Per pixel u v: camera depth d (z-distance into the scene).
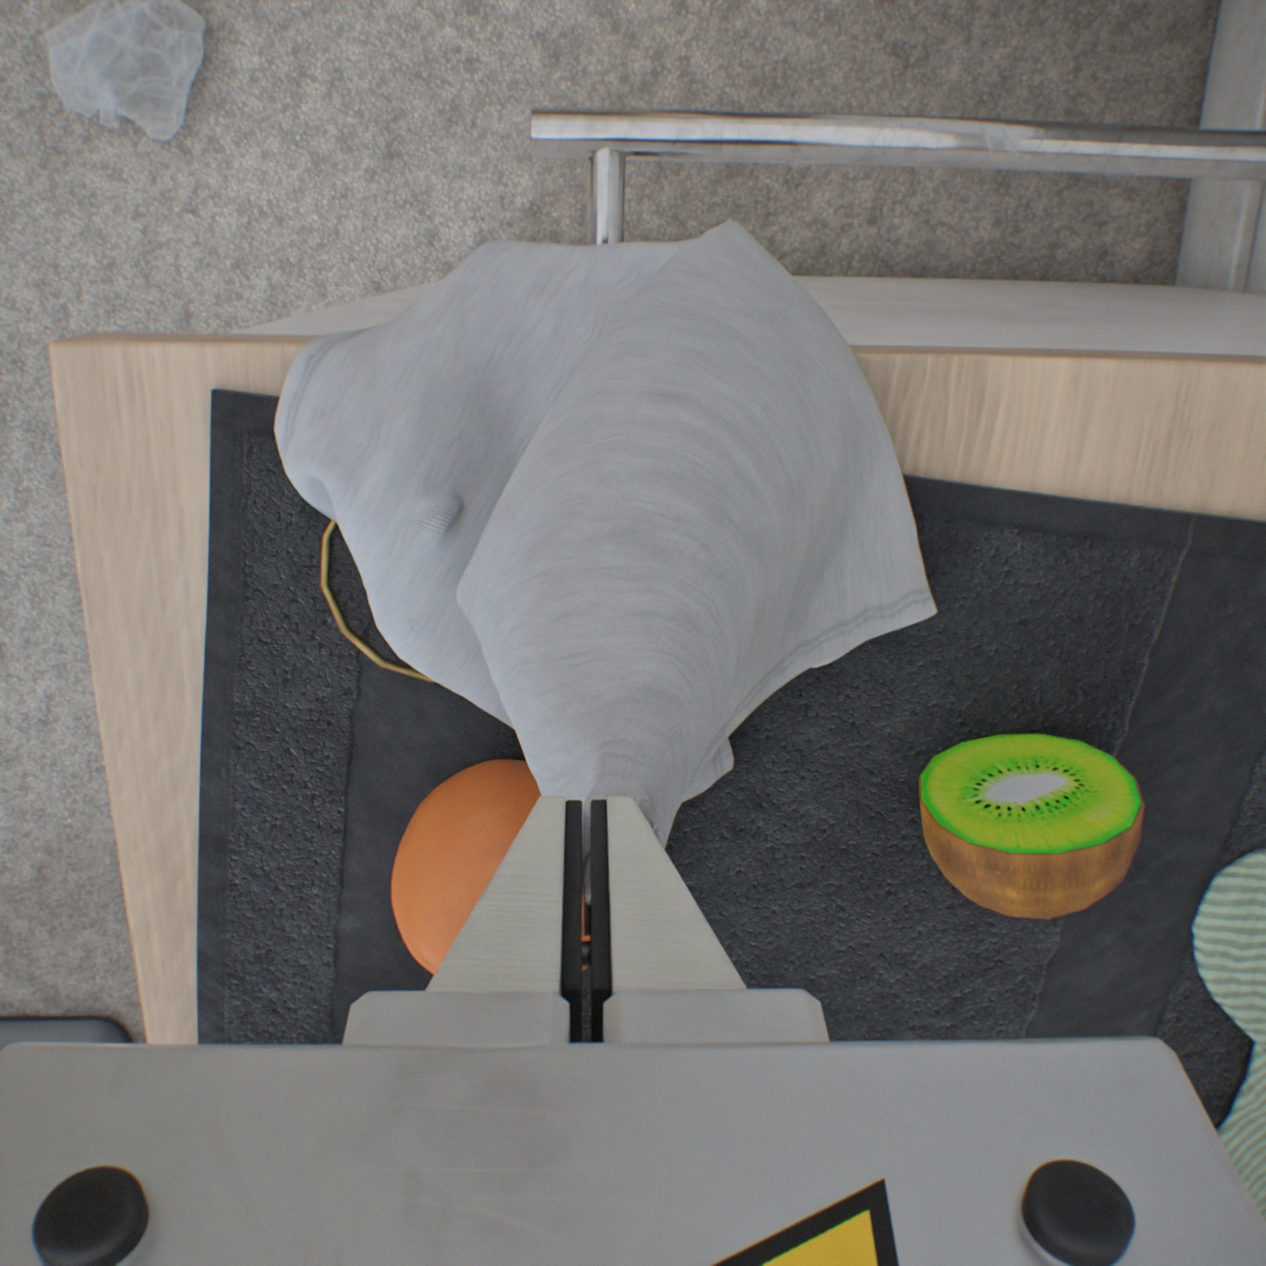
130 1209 0.062
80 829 1.177
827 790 0.329
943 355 0.293
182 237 0.984
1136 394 0.296
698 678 0.159
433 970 0.295
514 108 0.953
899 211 0.984
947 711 0.321
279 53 0.936
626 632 0.163
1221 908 0.340
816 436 0.248
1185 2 0.930
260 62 0.938
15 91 0.942
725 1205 0.065
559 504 0.204
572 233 0.987
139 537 0.306
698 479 0.199
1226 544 0.306
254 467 0.296
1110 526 0.304
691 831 0.333
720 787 0.329
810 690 0.319
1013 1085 0.072
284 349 0.290
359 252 0.990
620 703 0.150
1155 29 0.937
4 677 1.119
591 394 0.233
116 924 1.216
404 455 0.274
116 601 0.312
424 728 0.321
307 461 0.279
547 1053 0.074
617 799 0.132
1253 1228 0.064
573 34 0.935
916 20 0.934
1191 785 0.330
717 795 0.330
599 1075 0.073
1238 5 0.904
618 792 0.135
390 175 0.970
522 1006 0.095
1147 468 0.302
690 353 0.235
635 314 0.253
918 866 0.338
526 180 0.973
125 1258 0.062
